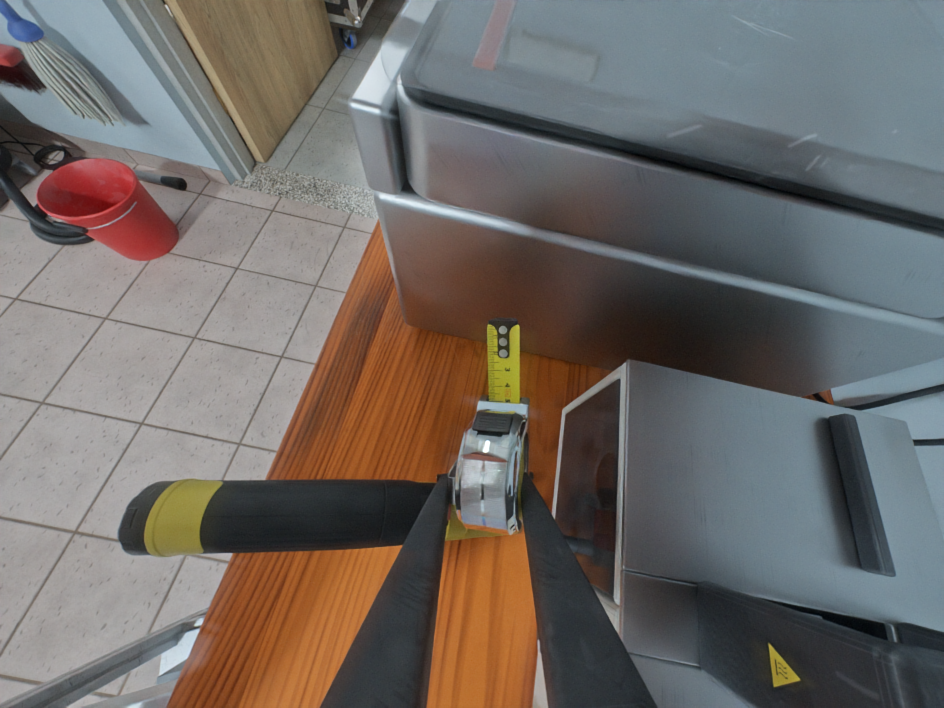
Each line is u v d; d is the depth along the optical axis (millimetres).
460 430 341
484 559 299
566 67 177
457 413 347
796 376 303
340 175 1501
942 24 253
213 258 1270
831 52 220
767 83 195
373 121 161
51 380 1043
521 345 351
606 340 308
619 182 166
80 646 822
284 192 1429
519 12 193
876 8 258
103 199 1179
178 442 1018
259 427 1060
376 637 109
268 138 1454
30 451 965
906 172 177
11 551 875
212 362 1121
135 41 973
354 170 1522
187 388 1080
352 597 278
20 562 869
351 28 1704
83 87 1034
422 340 374
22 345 1072
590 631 110
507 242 218
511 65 172
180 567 905
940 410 317
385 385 349
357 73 1790
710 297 229
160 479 975
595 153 155
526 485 176
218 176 1373
